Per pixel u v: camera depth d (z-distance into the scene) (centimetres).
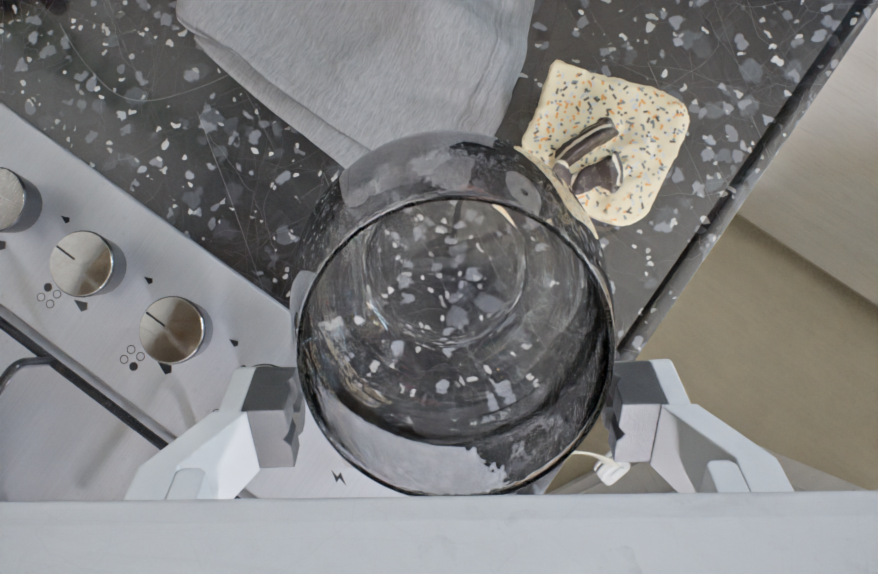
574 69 37.7
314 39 41.9
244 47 41.7
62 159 42.8
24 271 42.5
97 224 42.4
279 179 42.5
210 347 41.4
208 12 41.6
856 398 126.4
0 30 44.3
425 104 41.6
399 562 10.8
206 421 14.8
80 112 43.6
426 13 39.5
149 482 13.3
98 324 42.0
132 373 41.6
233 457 15.1
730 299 129.0
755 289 128.9
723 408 127.8
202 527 11.5
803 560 10.6
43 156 42.9
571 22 42.0
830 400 126.7
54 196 42.7
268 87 42.4
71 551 11.2
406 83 41.5
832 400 126.6
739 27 41.3
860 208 88.2
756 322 128.5
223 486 15.0
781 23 41.2
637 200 36.8
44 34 44.1
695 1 41.6
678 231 40.7
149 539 11.3
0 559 11.1
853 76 66.7
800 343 127.7
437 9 39.5
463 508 11.7
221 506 11.9
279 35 42.2
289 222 42.2
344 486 40.3
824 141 79.8
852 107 71.0
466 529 11.3
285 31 42.2
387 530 11.3
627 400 15.0
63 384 42.1
